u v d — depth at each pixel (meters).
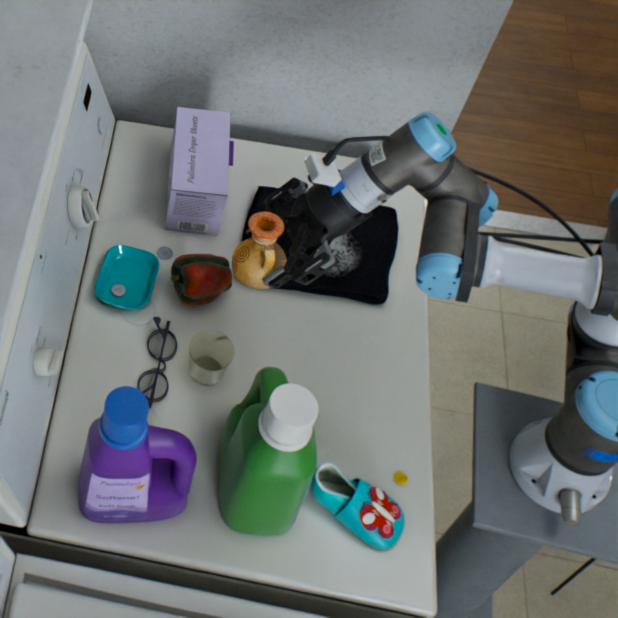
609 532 1.422
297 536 1.372
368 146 1.822
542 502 1.437
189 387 1.504
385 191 1.312
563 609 2.212
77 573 1.336
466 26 1.587
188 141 1.659
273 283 1.400
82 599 1.305
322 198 1.344
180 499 1.354
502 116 3.098
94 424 1.287
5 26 1.004
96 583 1.329
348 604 1.349
